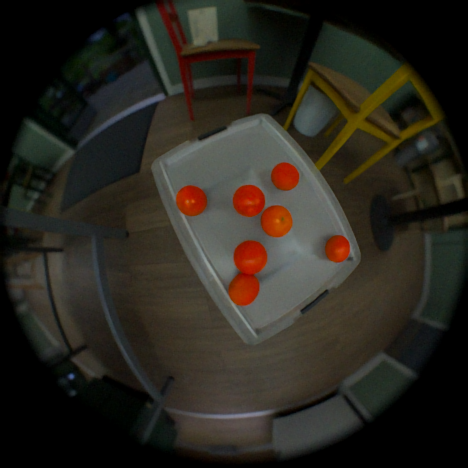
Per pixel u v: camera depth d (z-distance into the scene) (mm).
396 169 675
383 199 591
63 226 190
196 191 232
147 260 545
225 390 428
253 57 283
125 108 730
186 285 534
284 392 415
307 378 434
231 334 502
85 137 704
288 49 365
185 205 221
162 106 699
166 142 636
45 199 602
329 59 342
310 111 468
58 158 551
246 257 215
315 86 335
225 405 391
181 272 542
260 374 456
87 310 472
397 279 522
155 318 504
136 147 632
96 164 625
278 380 442
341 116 445
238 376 454
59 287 468
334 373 423
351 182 617
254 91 722
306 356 471
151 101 715
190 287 533
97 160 632
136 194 590
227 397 412
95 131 698
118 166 614
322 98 352
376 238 553
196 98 704
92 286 506
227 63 527
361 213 590
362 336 468
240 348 489
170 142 636
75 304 466
